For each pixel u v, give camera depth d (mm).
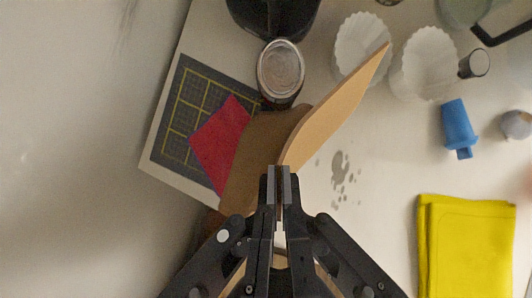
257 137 380
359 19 394
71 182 316
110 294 526
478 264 434
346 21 386
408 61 449
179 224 900
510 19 458
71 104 279
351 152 446
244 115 419
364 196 447
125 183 445
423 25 452
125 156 418
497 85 457
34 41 220
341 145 446
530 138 458
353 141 446
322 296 106
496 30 457
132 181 467
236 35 440
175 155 432
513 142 457
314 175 444
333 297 106
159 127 431
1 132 216
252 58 440
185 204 894
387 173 449
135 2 327
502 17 457
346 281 122
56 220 311
